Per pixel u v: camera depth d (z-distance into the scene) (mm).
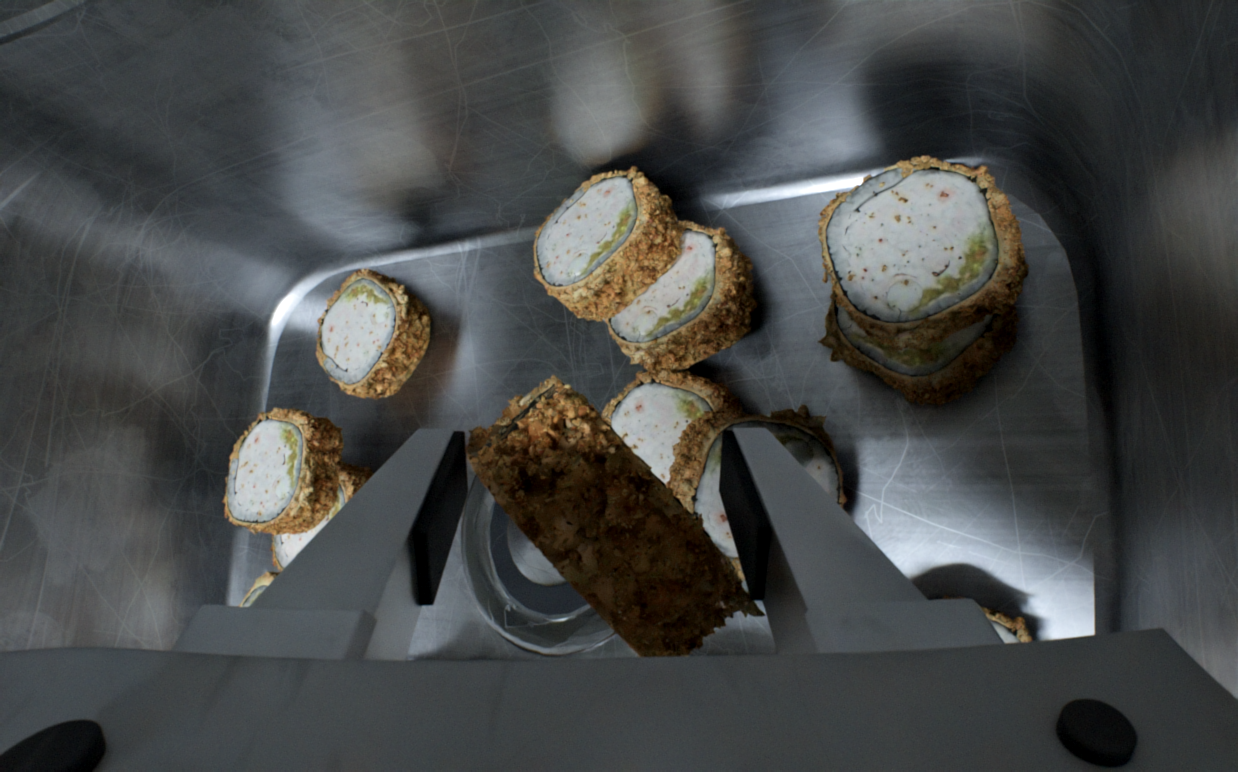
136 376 337
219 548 365
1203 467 121
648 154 268
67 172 293
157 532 339
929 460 236
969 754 57
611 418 268
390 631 93
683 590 116
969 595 222
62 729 54
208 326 369
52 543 299
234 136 275
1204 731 58
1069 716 58
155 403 344
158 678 61
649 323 258
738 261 260
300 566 94
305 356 381
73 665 62
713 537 220
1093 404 217
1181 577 135
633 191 262
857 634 82
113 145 283
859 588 93
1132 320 176
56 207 300
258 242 364
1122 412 194
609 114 247
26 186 289
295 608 83
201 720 57
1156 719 59
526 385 314
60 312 308
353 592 90
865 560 99
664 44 213
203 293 365
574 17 205
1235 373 103
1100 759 54
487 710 60
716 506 221
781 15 198
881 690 63
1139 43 139
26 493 292
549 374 310
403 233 348
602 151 269
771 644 246
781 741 58
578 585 111
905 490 237
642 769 56
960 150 247
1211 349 114
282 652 76
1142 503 171
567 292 259
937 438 236
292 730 57
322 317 351
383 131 267
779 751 57
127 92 247
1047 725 59
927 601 87
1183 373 132
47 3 212
